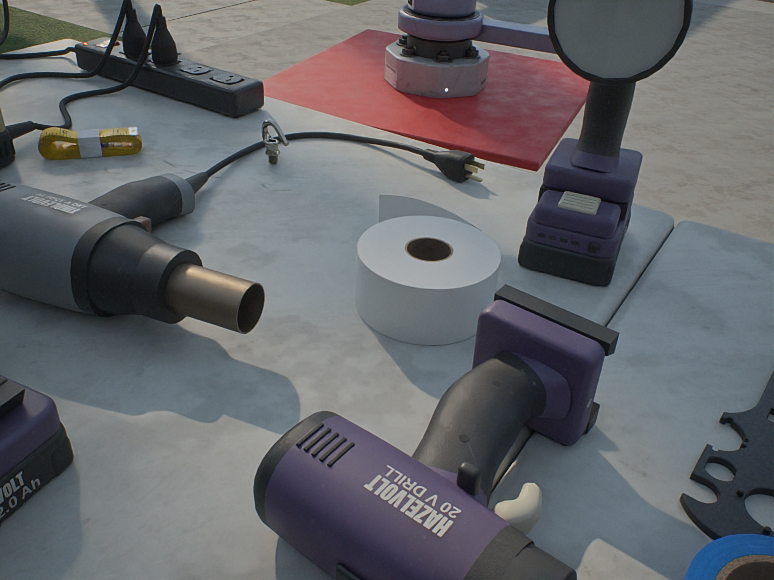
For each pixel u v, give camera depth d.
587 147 0.600
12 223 0.495
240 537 0.377
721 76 3.678
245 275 0.581
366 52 1.190
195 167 0.743
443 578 0.302
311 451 0.349
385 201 0.609
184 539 0.374
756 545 0.353
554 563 0.310
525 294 0.446
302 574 0.361
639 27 0.482
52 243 0.485
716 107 3.274
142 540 0.372
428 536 0.313
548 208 0.578
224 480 0.407
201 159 0.760
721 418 0.465
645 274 0.619
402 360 0.503
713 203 2.448
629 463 0.434
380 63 1.144
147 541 0.372
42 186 0.691
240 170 0.742
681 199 2.460
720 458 0.435
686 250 0.653
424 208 0.602
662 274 0.616
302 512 0.336
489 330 0.435
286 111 0.888
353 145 0.811
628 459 0.437
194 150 0.778
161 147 0.780
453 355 0.510
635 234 0.673
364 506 0.325
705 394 0.490
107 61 0.932
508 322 0.425
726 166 2.717
